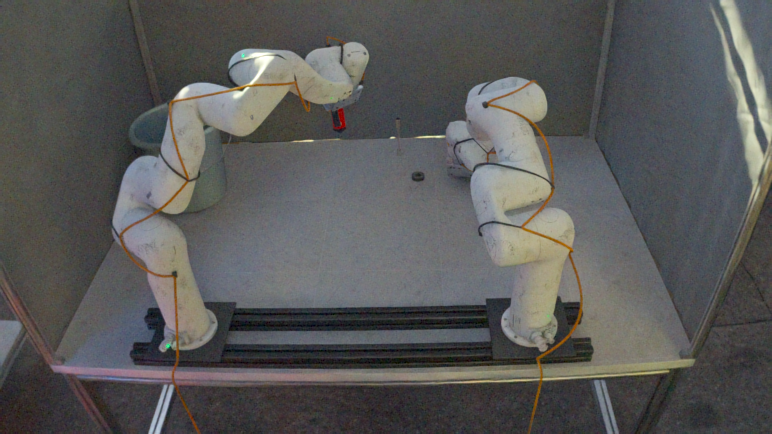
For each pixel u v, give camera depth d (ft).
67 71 4.568
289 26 5.892
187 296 3.958
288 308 4.495
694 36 4.006
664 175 4.740
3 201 3.760
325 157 6.447
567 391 6.989
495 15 5.825
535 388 7.052
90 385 4.546
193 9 5.760
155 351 4.142
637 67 5.226
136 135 5.368
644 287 4.722
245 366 4.186
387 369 4.178
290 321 4.410
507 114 3.786
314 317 4.416
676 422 6.512
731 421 6.436
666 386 4.361
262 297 4.781
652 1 4.732
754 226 3.320
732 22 3.431
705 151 3.951
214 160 5.530
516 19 5.856
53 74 4.348
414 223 5.488
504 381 4.269
